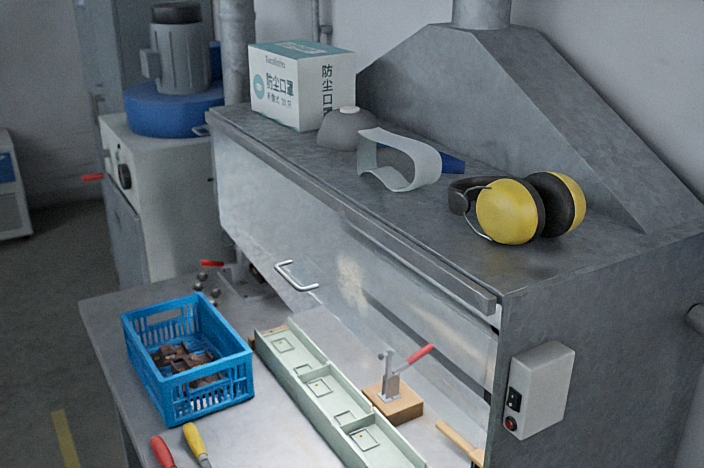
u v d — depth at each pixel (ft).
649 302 2.789
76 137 14.773
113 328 5.512
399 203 3.081
